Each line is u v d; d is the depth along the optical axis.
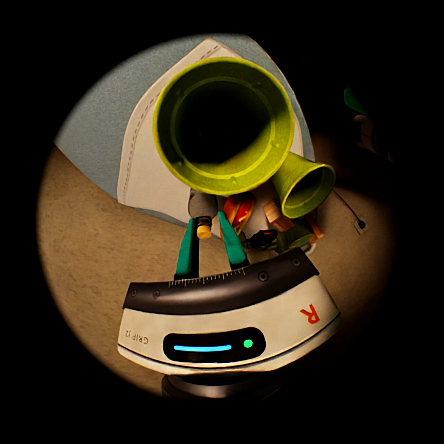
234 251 0.069
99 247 0.110
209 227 0.109
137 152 0.100
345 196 0.369
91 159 0.071
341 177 0.396
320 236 0.244
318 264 0.425
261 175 0.077
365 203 0.243
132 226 0.185
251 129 0.080
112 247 0.132
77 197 0.090
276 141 0.060
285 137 0.051
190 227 0.104
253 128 0.076
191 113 0.064
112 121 0.051
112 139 0.070
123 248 0.149
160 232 0.234
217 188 0.084
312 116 0.480
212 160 0.102
